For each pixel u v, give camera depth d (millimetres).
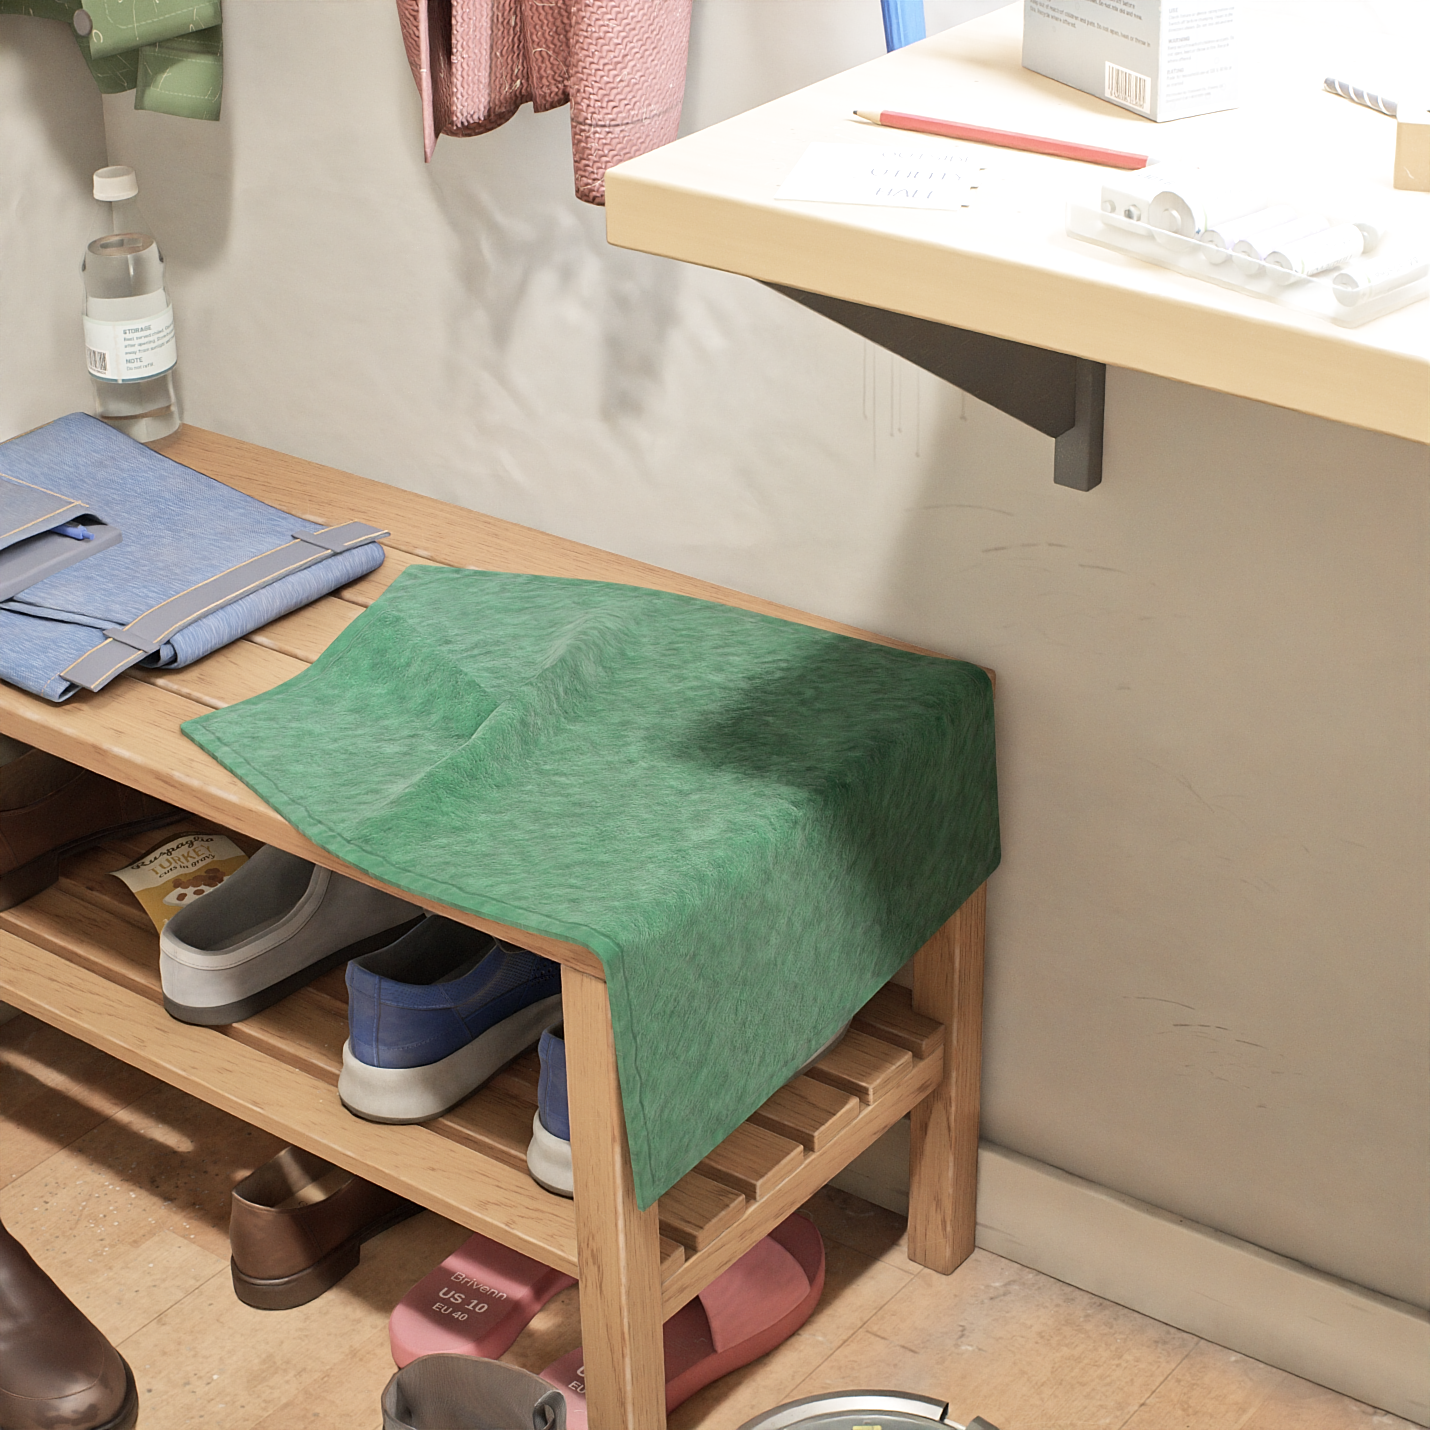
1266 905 1807
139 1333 1986
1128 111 1402
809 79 1767
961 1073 1957
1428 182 1295
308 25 1995
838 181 1308
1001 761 1888
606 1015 1597
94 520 1963
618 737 1759
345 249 2059
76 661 1813
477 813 1683
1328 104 1413
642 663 1841
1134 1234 1964
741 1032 1686
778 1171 1808
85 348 2208
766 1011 1702
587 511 2019
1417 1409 1874
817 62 1758
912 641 1893
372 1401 1926
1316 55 1489
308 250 2081
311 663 1868
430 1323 1953
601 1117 1633
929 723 1777
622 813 1682
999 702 1870
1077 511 1776
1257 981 1834
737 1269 1940
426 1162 1815
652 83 1712
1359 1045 1805
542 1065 1769
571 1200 1780
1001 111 1402
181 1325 1994
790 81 1775
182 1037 1935
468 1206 1776
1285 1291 1903
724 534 1953
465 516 2045
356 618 1830
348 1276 2041
